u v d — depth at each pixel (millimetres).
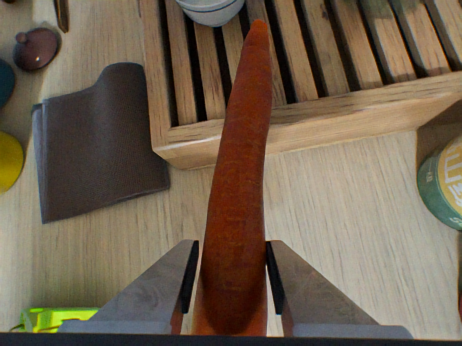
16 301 246
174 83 208
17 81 304
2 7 335
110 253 243
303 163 236
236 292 93
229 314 90
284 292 82
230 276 95
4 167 256
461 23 185
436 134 225
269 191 235
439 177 189
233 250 99
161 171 244
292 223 226
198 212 240
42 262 251
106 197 243
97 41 301
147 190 238
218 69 205
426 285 202
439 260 204
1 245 261
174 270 93
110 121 249
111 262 241
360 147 232
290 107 182
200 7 176
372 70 186
